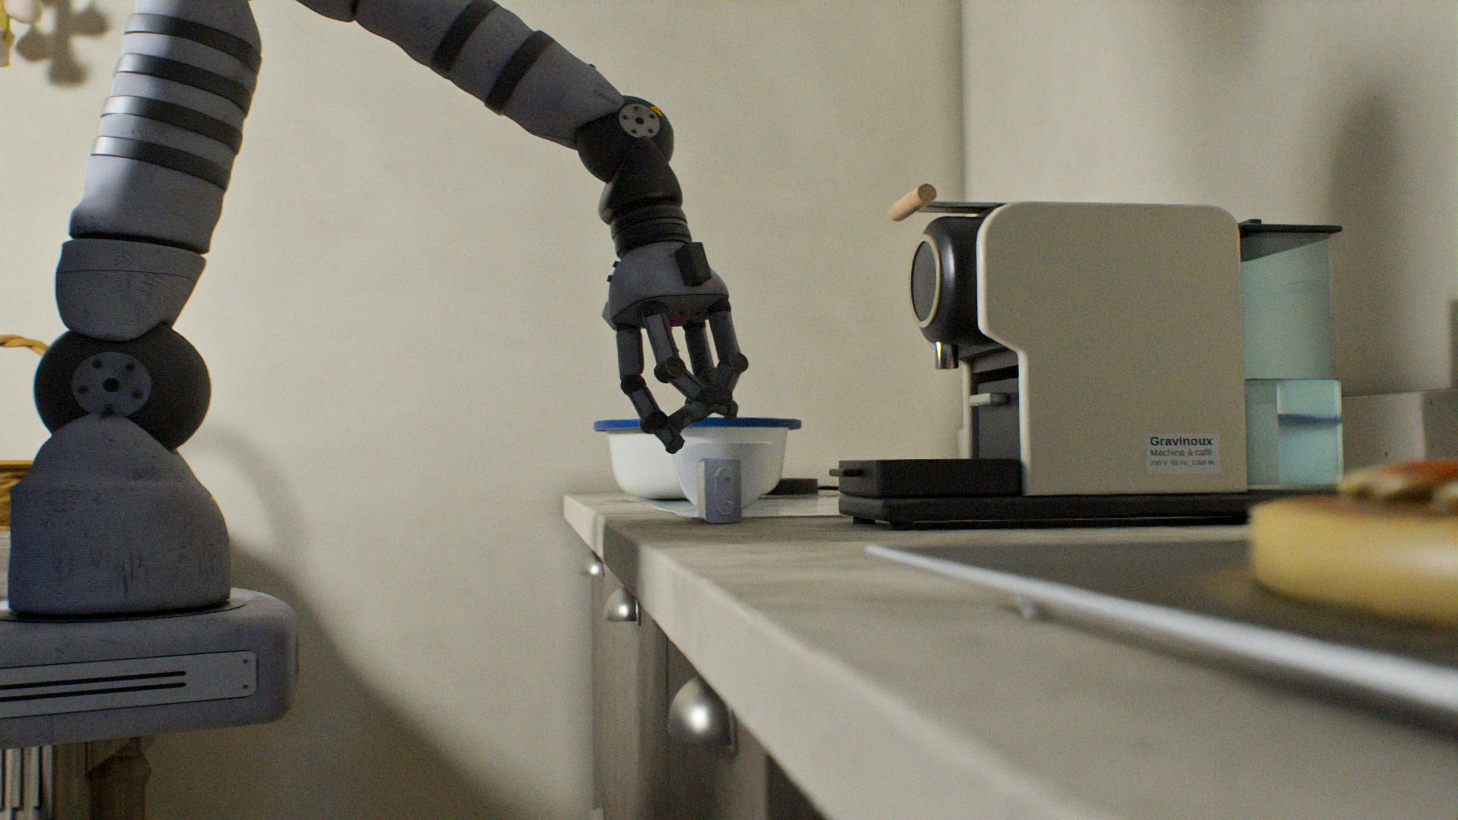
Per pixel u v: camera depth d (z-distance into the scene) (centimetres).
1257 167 125.3
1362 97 109.7
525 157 197.1
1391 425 102.8
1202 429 84.9
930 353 205.1
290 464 189.9
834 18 205.3
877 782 24.6
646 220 100.1
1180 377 84.8
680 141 200.7
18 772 140.6
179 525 90.9
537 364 195.9
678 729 68.0
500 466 194.4
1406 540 19.9
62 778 143.6
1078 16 165.1
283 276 191.0
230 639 88.0
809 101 204.1
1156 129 145.1
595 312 197.6
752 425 144.3
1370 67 108.6
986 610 38.0
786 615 37.2
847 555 60.9
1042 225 83.9
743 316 200.9
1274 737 20.3
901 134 206.1
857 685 26.3
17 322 185.3
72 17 188.3
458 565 192.8
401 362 192.9
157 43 93.1
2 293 185.2
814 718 29.8
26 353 185.3
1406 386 104.4
